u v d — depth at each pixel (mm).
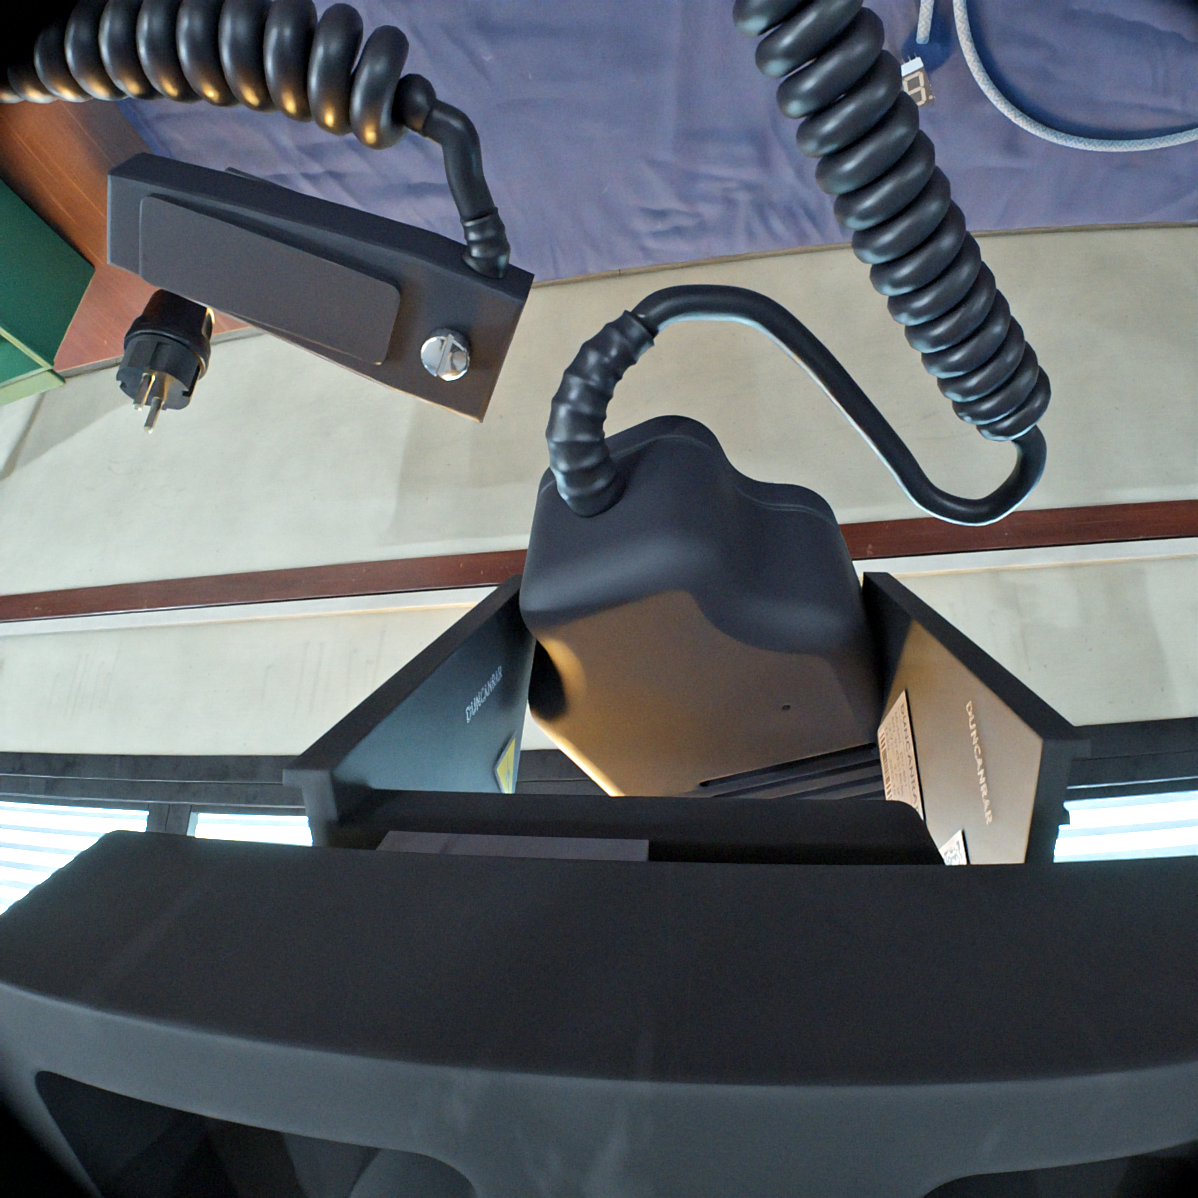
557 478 101
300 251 89
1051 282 1176
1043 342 1130
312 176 307
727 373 1210
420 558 1154
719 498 103
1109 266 1170
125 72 71
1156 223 1180
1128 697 894
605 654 106
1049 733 62
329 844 61
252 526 1259
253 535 1251
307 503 1257
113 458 1407
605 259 356
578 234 342
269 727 1093
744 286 1282
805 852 57
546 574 100
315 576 1176
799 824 60
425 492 1220
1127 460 1024
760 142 296
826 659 106
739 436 1156
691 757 127
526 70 266
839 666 107
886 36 251
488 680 105
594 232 341
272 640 1156
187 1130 52
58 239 322
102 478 1390
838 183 83
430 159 303
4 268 292
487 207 90
